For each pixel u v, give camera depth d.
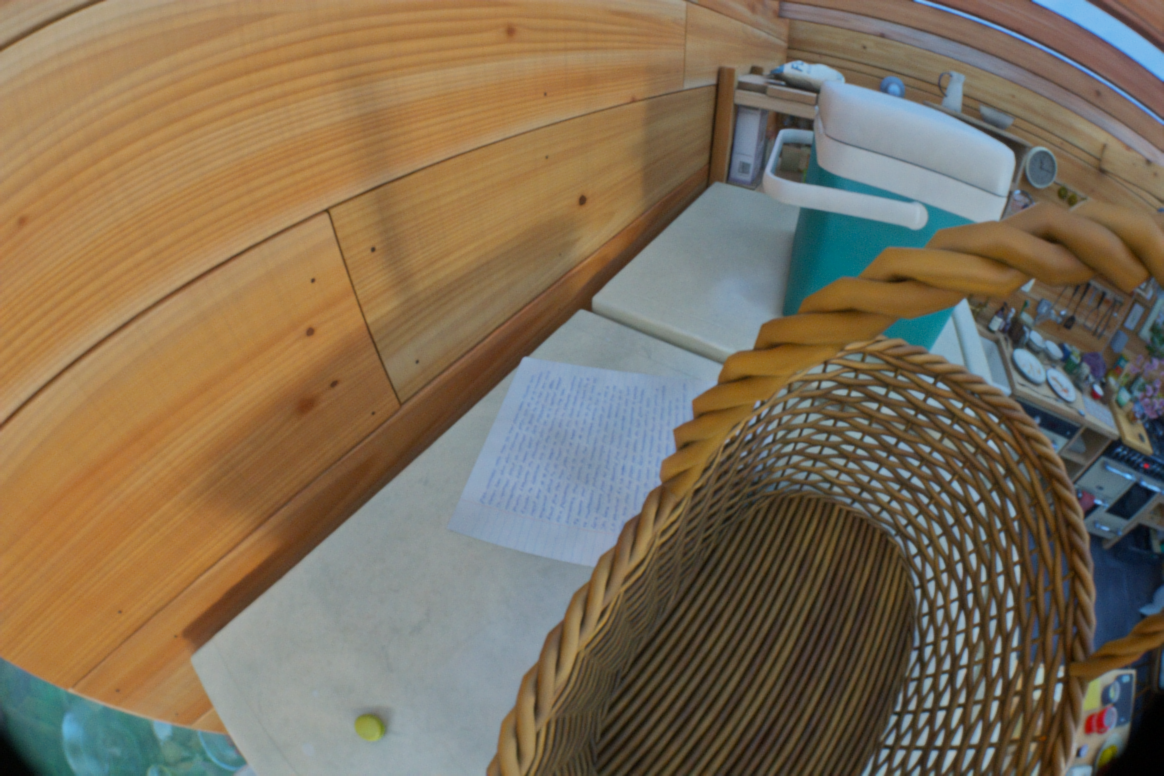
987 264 0.052
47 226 0.089
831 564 0.237
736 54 0.941
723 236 0.701
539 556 0.276
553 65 0.388
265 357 0.231
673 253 0.652
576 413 0.395
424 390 0.386
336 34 0.203
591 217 0.560
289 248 0.229
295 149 0.212
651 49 0.548
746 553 0.260
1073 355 1.161
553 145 0.437
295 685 0.164
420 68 0.267
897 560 0.223
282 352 0.243
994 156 0.242
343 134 0.237
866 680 0.152
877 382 0.239
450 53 0.283
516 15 0.321
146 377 0.156
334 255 0.260
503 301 0.453
